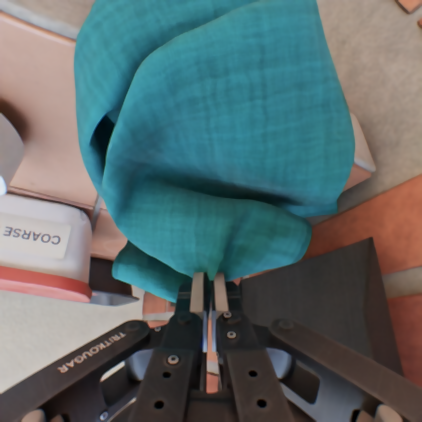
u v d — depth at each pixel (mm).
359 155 156
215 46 85
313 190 132
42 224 187
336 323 136
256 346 76
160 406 52
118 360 72
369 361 65
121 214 125
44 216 191
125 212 127
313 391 76
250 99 101
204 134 113
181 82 90
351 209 180
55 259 178
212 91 95
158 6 85
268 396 53
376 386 57
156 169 140
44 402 54
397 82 165
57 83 102
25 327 480
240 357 66
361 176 164
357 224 172
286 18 88
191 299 106
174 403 51
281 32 90
